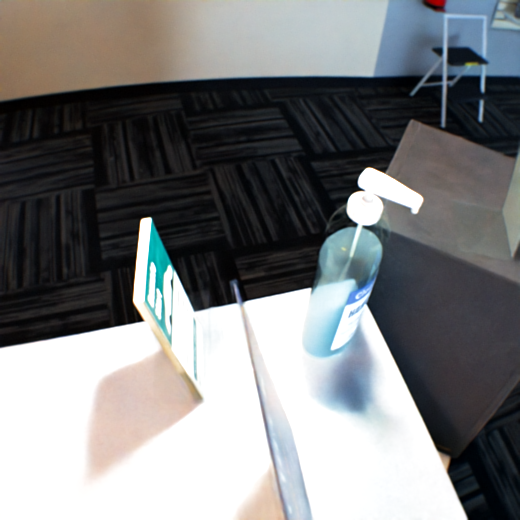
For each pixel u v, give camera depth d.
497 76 3.707
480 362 0.716
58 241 2.354
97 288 2.187
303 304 0.690
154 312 0.446
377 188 0.445
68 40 2.807
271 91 3.356
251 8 2.884
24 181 2.631
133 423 0.561
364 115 3.236
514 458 1.747
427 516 0.501
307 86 3.408
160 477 0.520
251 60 3.182
